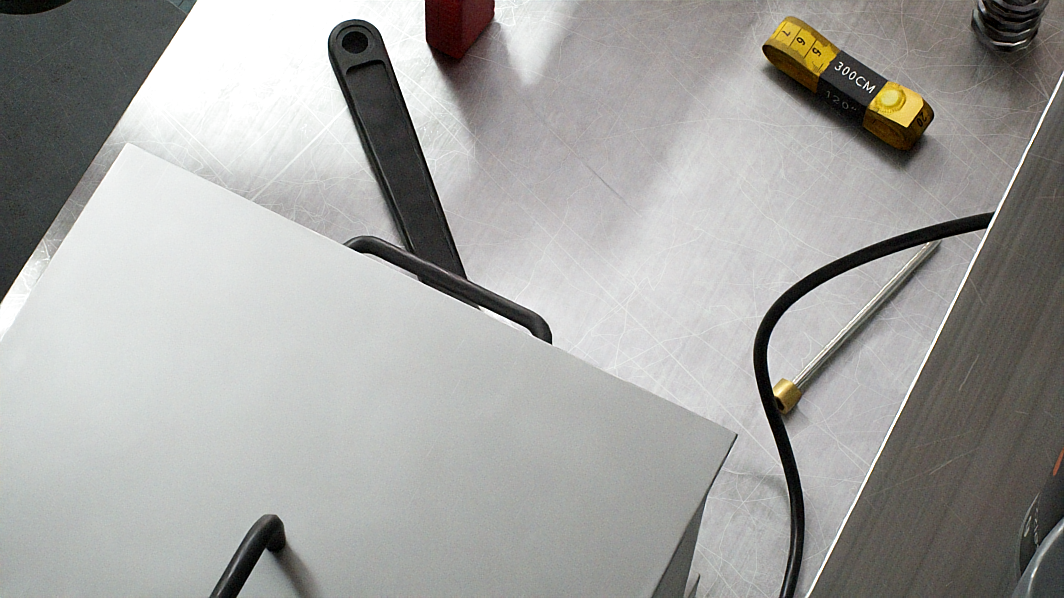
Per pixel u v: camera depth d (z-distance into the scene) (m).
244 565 1.026
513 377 1.093
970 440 0.743
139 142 1.485
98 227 1.116
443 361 1.095
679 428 1.085
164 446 1.078
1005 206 0.772
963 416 0.746
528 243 1.465
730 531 1.400
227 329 1.099
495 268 1.458
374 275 1.110
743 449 1.419
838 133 1.496
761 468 1.415
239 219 1.119
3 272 2.175
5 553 1.058
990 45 1.513
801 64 1.489
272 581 1.056
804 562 1.394
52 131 2.227
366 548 1.062
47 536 1.061
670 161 1.486
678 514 1.070
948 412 0.746
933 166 1.488
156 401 1.086
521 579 1.058
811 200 1.478
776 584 1.389
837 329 1.448
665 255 1.463
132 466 1.074
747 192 1.480
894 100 1.475
